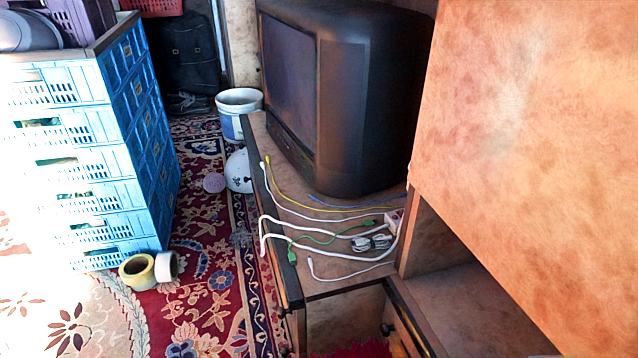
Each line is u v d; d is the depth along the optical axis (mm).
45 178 1036
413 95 817
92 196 1103
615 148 260
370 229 834
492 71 364
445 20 422
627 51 242
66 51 864
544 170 322
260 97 2131
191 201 1623
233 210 1573
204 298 1185
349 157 837
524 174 345
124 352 1026
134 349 1034
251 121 1321
